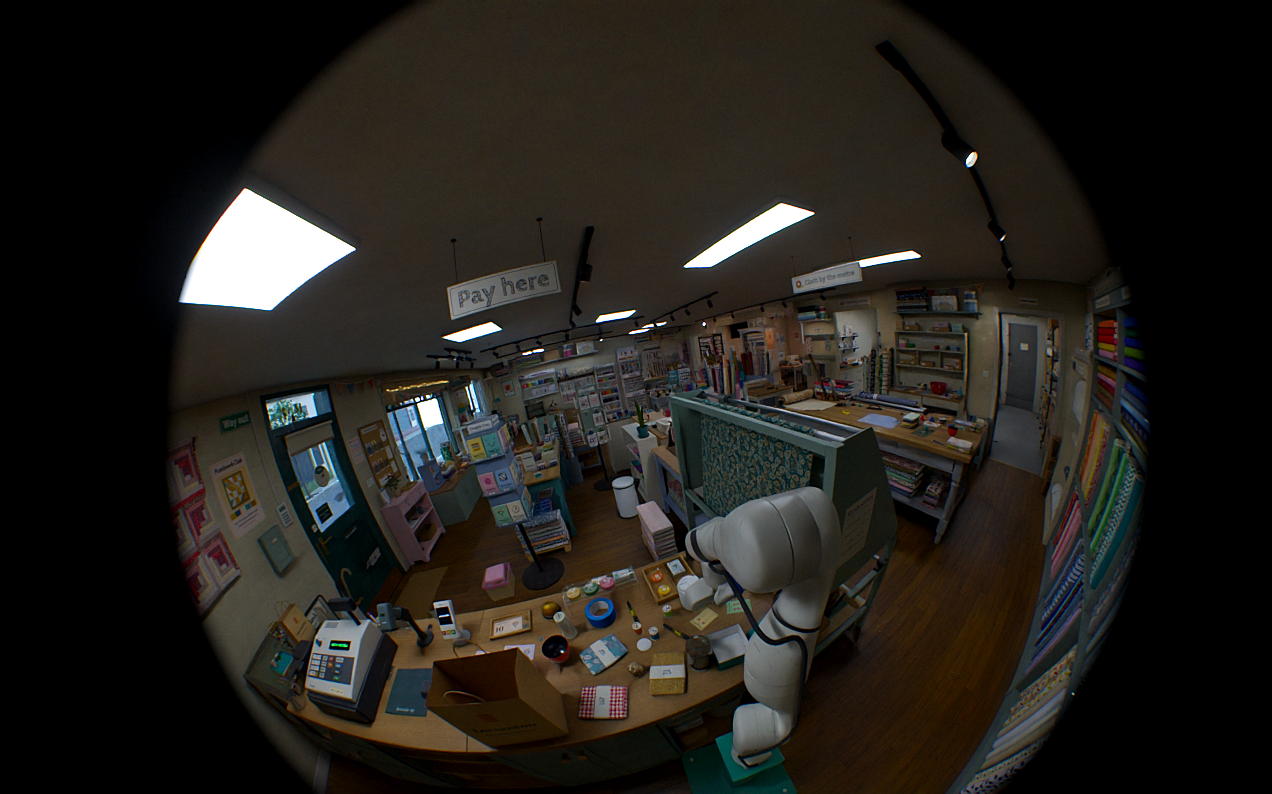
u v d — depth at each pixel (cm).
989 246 83.0
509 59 17.1
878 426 213.7
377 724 29.9
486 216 77.0
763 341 679.1
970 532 145.0
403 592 202.8
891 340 378.8
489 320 240.9
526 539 225.3
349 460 189.4
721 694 58.8
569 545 271.6
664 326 883.1
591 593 92.4
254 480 57.6
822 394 327.1
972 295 181.5
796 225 133.8
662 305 427.7
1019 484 148.8
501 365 899.4
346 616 112.7
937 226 90.5
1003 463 193.6
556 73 25.3
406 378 339.0
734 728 29.9
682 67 28.4
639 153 64.1
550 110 36.9
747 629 77.7
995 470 192.2
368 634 55.0
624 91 35.5
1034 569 68.6
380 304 102.0
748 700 101.5
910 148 38.5
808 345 573.7
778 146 59.7
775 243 169.9
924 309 257.8
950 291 220.4
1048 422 138.7
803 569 20.4
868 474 77.0
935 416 199.9
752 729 28.1
